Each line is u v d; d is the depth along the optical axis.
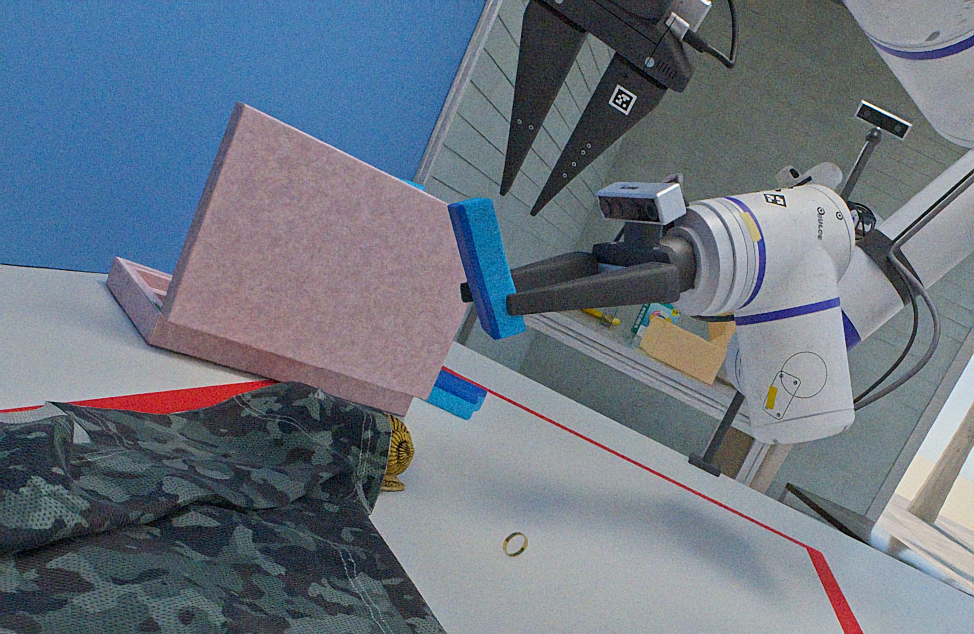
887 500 6.980
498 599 0.585
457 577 0.588
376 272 0.809
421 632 0.481
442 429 0.956
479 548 0.660
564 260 0.787
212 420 0.624
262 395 0.640
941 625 1.232
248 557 0.465
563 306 0.691
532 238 5.279
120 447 0.523
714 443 1.584
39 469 0.392
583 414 1.536
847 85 6.426
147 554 0.409
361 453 0.647
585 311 3.308
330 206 0.759
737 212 0.785
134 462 0.473
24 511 0.375
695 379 2.505
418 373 0.880
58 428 0.426
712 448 1.586
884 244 0.945
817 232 0.821
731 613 0.808
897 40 0.398
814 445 6.946
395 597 0.506
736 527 1.212
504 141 3.834
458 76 1.531
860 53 6.376
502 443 1.028
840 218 0.835
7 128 0.712
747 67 6.460
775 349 0.840
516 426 1.161
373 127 1.332
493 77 3.334
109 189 0.856
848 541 1.577
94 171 0.826
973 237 0.947
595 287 0.693
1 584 0.354
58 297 0.759
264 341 0.778
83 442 0.514
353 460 0.645
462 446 0.926
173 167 0.933
